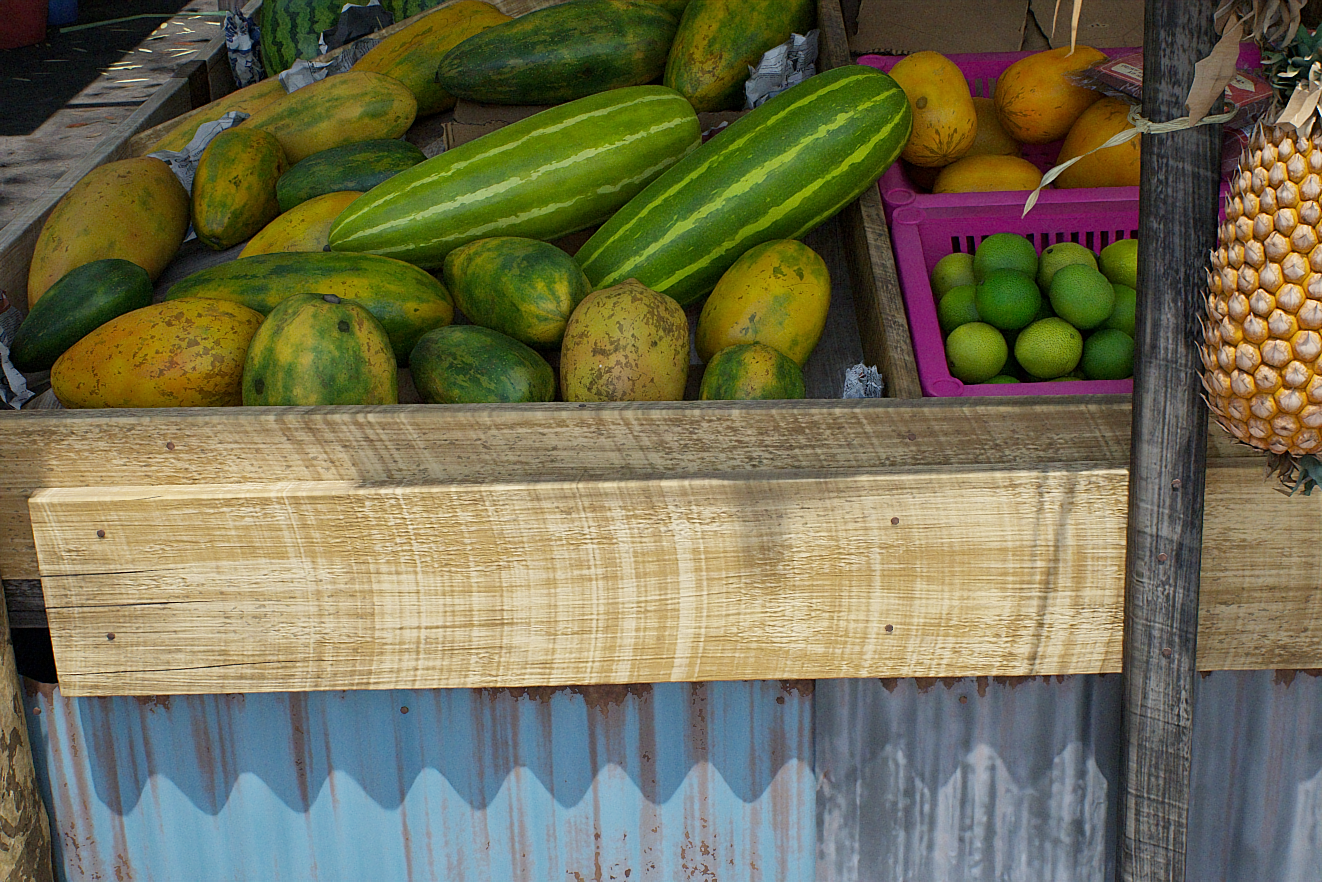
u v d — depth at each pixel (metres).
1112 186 1.853
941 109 1.852
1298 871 1.746
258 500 1.588
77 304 1.841
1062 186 1.892
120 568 1.614
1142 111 1.448
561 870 1.764
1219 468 1.563
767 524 1.587
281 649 1.638
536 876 1.752
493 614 1.622
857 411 1.577
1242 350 1.379
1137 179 1.842
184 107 2.729
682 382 1.670
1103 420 1.576
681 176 1.786
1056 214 1.811
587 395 1.647
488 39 2.151
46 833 1.726
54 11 7.276
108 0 7.679
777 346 1.697
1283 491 1.430
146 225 1.992
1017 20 2.305
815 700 1.687
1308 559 1.589
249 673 1.647
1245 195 1.362
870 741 1.695
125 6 7.585
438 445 1.595
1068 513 1.578
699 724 1.689
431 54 2.238
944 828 1.735
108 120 5.931
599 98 1.880
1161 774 1.611
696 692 1.678
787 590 1.609
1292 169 1.325
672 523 1.588
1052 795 1.711
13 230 2.086
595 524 1.590
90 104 6.126
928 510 1.580
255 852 1.747
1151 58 1.408
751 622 1.620
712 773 1.709
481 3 2.366
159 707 1.697
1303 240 1.331
